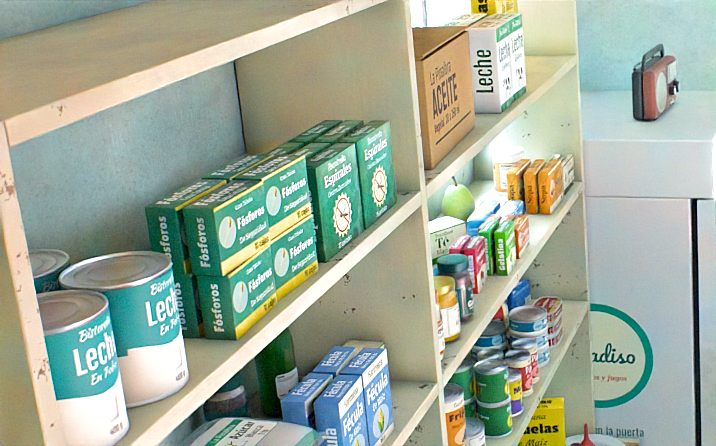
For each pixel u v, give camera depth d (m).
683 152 2.924
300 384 1.607
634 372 3.121
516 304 2.993
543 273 3.050
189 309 1.281
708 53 3.508
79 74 1.069
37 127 0.934
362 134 1.635
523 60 2.440
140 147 1.566
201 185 1.325
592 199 3.003
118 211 1.520
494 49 2.253
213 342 1.279
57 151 1.400
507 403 2.367
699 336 3.071
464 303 2.108
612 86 3.591
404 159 1.794
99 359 1.044
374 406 1.675
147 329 1.128
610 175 2.976
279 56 1.783
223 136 1.776
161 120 1.614
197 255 1.258
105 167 1.492
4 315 0.922
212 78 1.742
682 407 3.126
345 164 1.560
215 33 1.275
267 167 1.389
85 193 1.452
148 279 1.120
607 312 3.085
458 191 2.641
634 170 2.960
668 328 3.068
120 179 1.523
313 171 1.475
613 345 3.109
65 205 1.415
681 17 3.493
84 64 1.119
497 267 2.340
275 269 1.378
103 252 1.490
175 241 1.259
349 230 1.577
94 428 1.047
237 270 1.281
